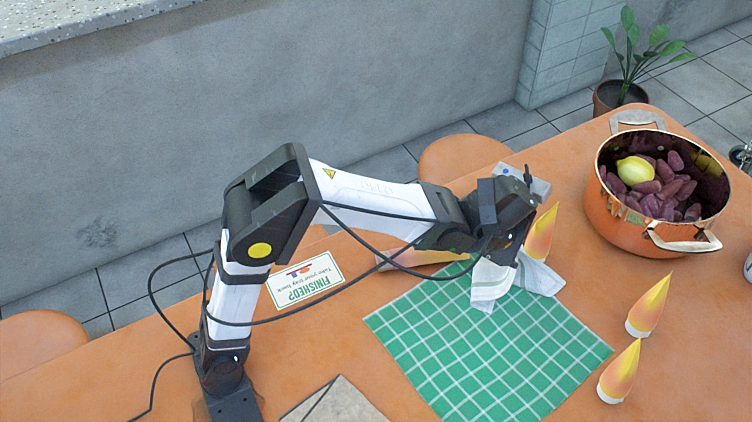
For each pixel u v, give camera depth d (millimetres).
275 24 1742
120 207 1893
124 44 1553
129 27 1530
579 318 1027
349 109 2122
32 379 959
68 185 1744
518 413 917
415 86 2217
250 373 964
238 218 672
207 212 2100
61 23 1371
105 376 962
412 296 1056
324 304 1048
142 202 1924
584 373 959
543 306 1041
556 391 940
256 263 691
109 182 1810
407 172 2297
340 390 934
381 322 1022
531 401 929
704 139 2412
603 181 1202
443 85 2293
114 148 1741
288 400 934
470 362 973
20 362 1307
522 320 1024
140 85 1652
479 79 2379
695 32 2835
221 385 901
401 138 2373
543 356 979
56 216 1793
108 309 1904
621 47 2598
